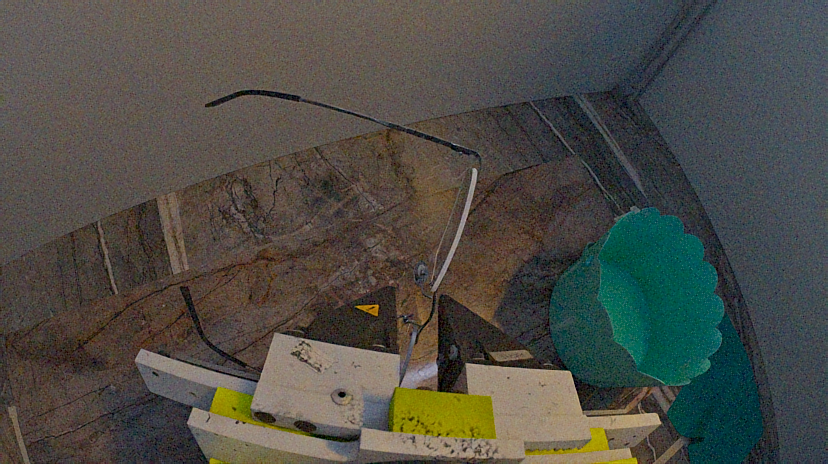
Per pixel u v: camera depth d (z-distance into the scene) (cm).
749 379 43.5
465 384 12.3
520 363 13.7
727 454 38.0
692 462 37.3
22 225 30.2
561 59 48.1
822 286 32.4
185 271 38.4
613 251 44.7
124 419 30.6
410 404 9.9
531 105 55.8
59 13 15.7
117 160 32.3
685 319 38.5
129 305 35.6
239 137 39.2
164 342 35.0
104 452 28.3
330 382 11.2
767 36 31.8
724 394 40.0
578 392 39.8
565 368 40.8
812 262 34.3
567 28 41.9
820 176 30.4
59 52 18.4
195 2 22.5
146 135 31.9
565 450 11.2
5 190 24.5
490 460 9.0
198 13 23.5
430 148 49.4
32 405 27.2
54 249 35.7
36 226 32.0
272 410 9.8
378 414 10.5
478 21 36.7
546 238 46.9
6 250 31.1
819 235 32.4
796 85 30.2
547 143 53.2
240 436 8.9
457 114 52.5
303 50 32.2
